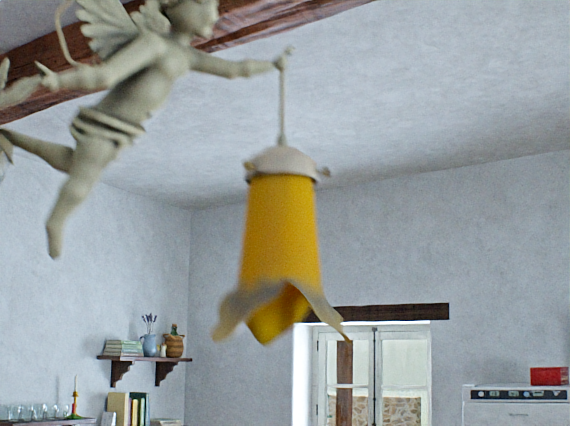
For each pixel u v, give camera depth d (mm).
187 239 5520
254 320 647
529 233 4282
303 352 5052
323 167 4515
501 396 3515
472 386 3606
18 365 3917
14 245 3983
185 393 5292
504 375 4185
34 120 3524
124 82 581
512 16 2607
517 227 4327
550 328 4106
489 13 2585
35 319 4070
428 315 4493
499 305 4287
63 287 4300
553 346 4076
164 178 4648
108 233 4716
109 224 4733
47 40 2640
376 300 4696
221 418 5096
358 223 4872
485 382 4233
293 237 589
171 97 3311
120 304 4756
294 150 622
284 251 583
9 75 2726
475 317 4347
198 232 5526
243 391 5052
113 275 4721
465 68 3074
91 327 4484
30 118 3494
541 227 4252
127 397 4448
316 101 3420
